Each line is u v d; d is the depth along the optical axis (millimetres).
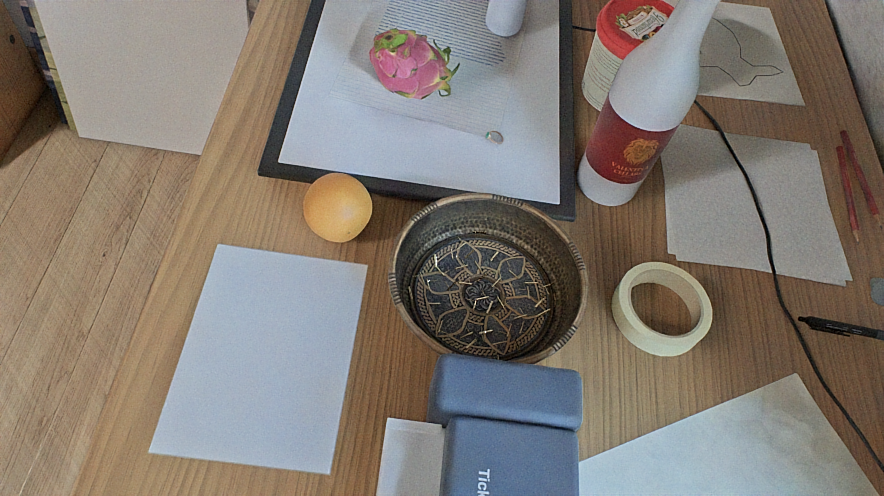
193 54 1588
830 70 979
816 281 768
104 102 1706
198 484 567
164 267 671
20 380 1437
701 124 883
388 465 560
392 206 747
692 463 632
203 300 653
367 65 842
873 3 988
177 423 588
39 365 1459
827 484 639
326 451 591
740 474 633
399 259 671
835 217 825
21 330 1495
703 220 792
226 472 575
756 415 667
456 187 757
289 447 589
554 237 706
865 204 844
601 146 723
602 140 717
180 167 1786
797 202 827
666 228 781
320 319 658
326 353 640
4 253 1589
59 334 1501
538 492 523
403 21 895
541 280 715
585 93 877
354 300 674
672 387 673
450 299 688
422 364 651
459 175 767
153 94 1679
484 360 578
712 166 841
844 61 997
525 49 898
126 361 615
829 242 799
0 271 1563
